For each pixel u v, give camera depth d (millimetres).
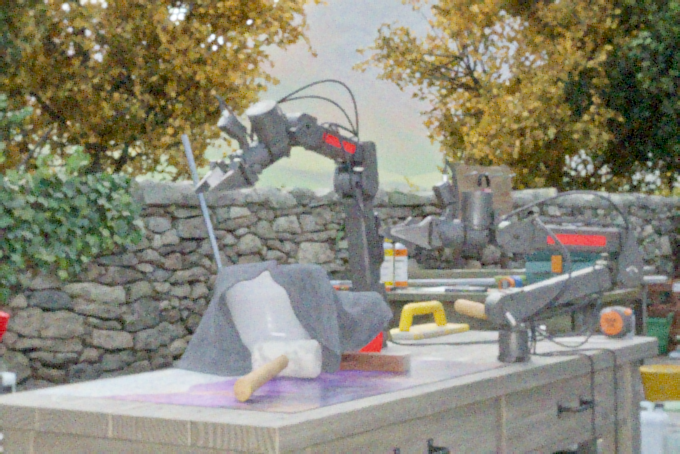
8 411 2077
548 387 2607
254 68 35136
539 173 38003
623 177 41130
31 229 5789
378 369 2423
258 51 35033
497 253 9645
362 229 2826
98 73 39044
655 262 12406
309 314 2433
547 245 2568
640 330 9649
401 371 2404
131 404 2036
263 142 2576
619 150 38589
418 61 42345
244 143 2558
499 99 36775
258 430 1804
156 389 2212
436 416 2227
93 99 33935
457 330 3246
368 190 2809
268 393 2130
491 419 2398
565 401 2675
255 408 1958
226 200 7029
